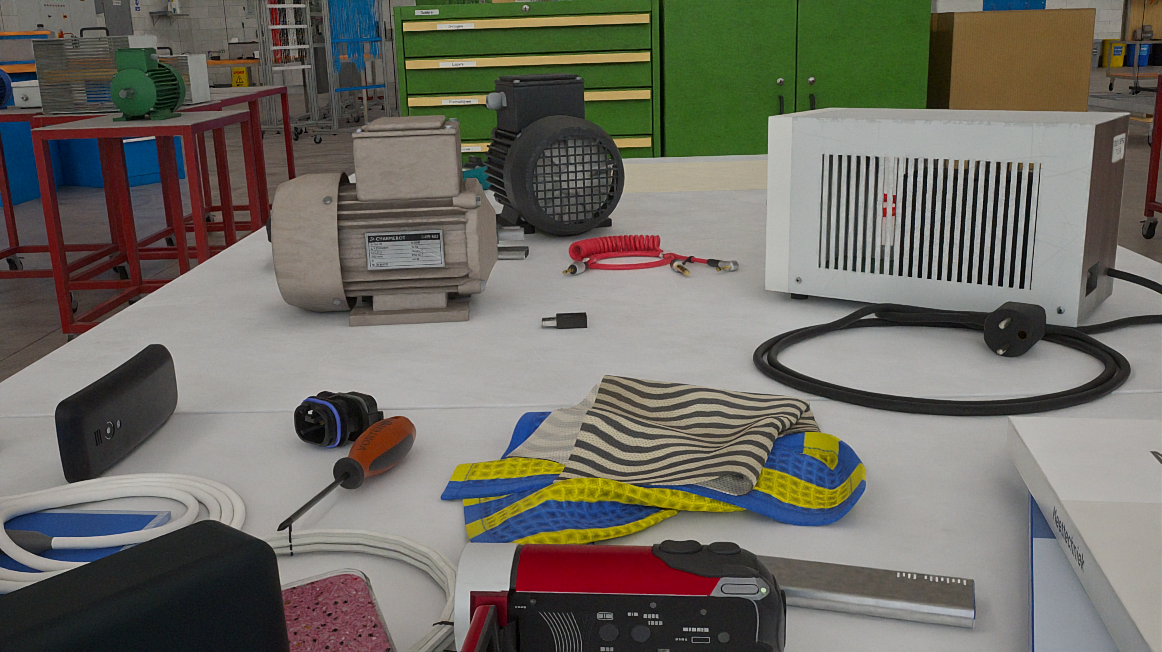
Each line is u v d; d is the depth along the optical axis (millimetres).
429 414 722
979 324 832
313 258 928
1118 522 455
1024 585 480
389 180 933
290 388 785
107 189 4855
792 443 617
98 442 628
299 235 925
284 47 11006
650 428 627
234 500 583
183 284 1133
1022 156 829
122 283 4147
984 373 765
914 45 3256
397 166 930
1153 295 957
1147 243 4813
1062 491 487
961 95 3504
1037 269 840
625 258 1184
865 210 1046
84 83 3993
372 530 556
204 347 898
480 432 686
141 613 297
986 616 456
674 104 3323
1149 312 904
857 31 3251
